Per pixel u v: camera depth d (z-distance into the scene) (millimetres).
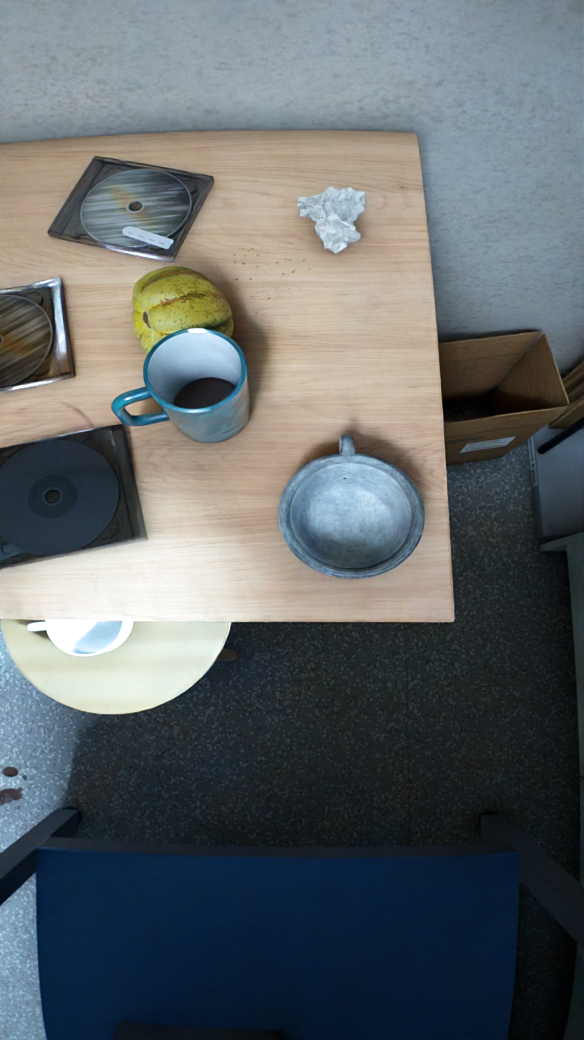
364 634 1222
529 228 794
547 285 941
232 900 896
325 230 554
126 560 512
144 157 611
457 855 918
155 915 889
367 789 1153
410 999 854
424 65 532
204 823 1139
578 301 986
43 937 878
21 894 1102
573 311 1022
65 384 549
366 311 566
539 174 684
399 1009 850
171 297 470
